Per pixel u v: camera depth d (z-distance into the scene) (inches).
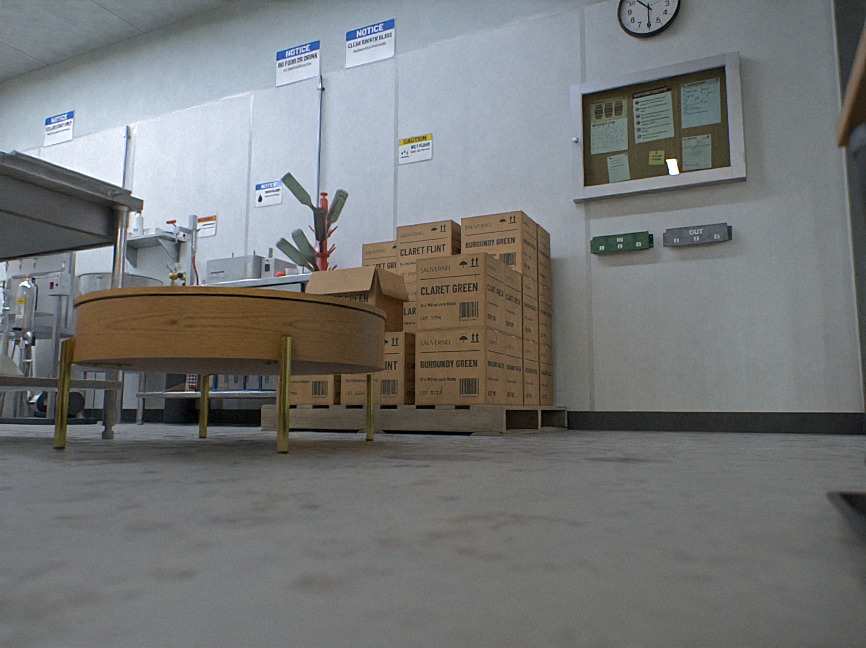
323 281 122.74
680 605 14.59
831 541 21.79
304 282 143.90
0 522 24.72
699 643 12.22
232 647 11.92
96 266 213.93
